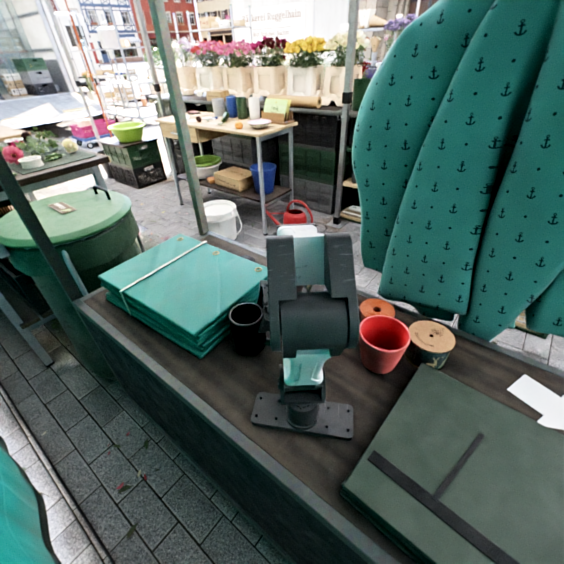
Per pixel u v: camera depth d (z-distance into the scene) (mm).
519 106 572
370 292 2010
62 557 1016
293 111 2581
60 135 6353
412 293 846
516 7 510
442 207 702
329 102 2573
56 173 1335
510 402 636
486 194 649
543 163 554
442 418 574
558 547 424
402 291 865
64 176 1390
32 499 1036
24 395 1508
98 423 1384
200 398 673
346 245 323
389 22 2149
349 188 2864
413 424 567
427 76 631
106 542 1043
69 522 1093
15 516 892
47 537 1003
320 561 658
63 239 983
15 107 6083
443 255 744
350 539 472
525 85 551
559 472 496
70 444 1311
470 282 738
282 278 318
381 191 794
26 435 1354
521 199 598
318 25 8976
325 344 321
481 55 559
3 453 1116
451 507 465
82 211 1102
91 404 1456
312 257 355
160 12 858
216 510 1101
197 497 1136
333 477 541
